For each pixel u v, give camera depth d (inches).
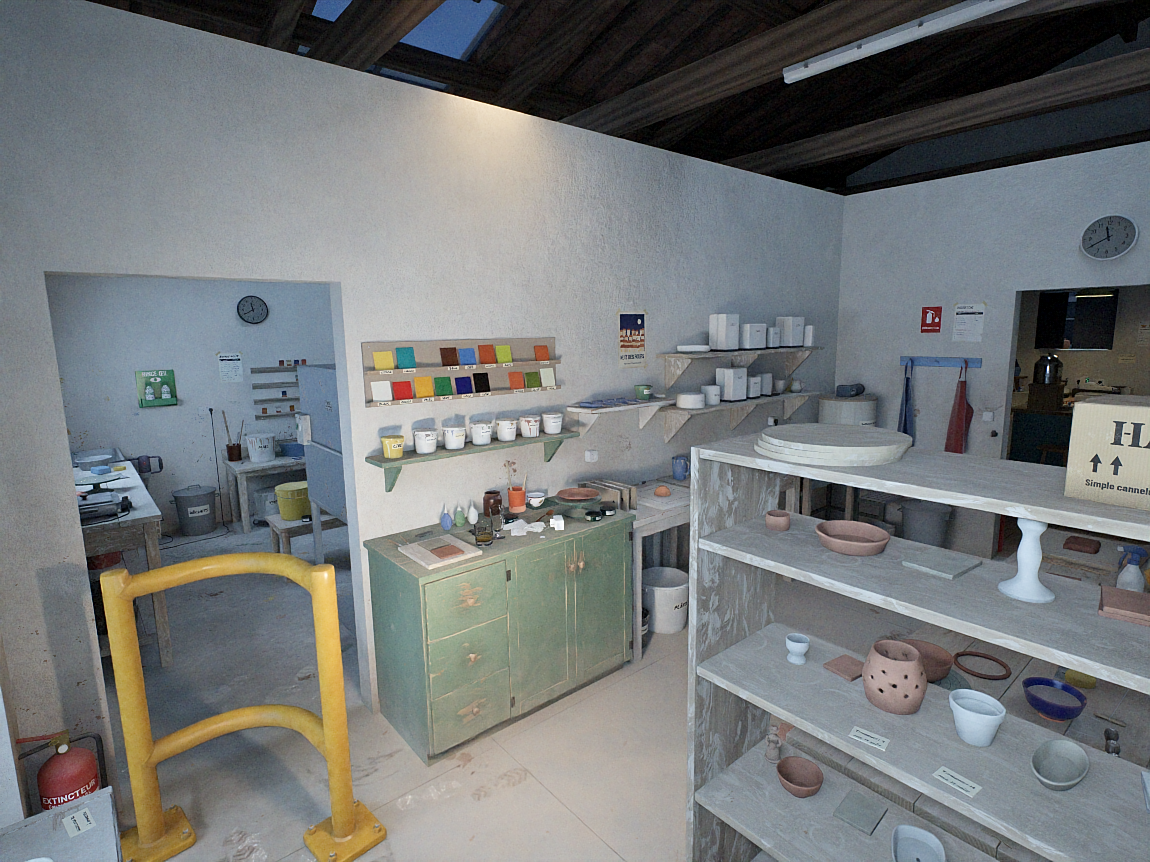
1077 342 305.71
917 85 271.42
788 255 194.71
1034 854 50.80
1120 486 33.19
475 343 124.15
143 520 131.10
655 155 152.01
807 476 43.89
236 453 236.10
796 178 371.39
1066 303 304.12
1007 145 321.61
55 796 82.10
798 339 188.11
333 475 127.86
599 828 91.06
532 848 87.75
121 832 89.18
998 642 35.73
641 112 170.58
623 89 249.07
